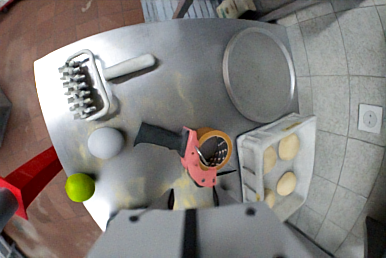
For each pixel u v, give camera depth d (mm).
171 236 64
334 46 275
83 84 233
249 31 340
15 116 719
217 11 591
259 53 365
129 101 304
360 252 203
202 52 333
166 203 123
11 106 666
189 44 319
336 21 225
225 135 335
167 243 59
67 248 1067
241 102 375
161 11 527
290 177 495
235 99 356
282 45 381
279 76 406
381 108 182
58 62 228
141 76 301
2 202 164
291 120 435
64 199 1009
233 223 69
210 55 341
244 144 393
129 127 315
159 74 313
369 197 234
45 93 230
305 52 388
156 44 296
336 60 290
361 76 226
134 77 297
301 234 551
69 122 265
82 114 233
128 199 345
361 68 217
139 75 299
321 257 369
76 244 1104
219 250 52
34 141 837
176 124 349
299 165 509
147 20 845
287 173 513
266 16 436
